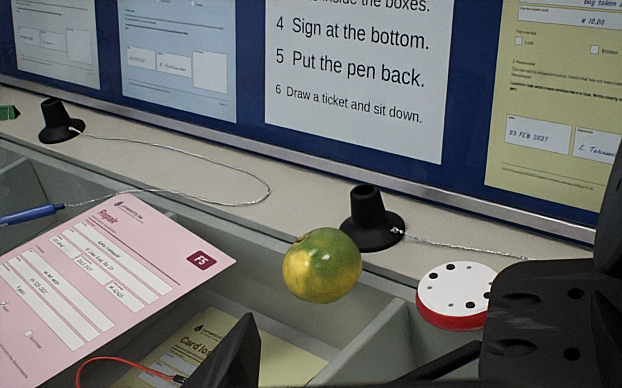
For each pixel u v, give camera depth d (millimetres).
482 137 663
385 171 741
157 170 870
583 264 215
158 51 927
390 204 727
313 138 794
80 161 932
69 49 1054
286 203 762
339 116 763
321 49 758
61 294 701
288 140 818
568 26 591
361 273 668
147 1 919
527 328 206
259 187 798
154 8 914
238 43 835
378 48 713
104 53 1003
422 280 597
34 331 663
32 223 1016
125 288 691
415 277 632
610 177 194
